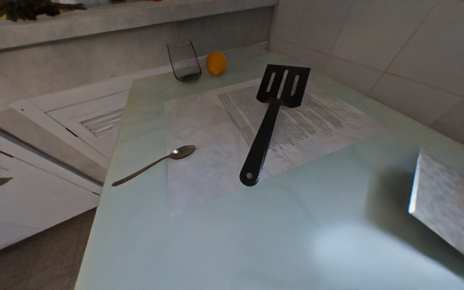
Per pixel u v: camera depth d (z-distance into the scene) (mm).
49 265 750
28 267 750
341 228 160
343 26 379
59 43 374
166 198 196
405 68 310
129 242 164
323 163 217
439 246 145
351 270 137
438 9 250
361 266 139
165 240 163
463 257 138
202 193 198
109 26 368
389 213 167
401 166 206
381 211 169
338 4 371
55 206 677
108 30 372
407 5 277
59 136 496
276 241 156
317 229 161
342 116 284
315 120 282
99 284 142
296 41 519
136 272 146
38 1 362
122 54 446
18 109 406
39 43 360
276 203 183
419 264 137
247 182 199
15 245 822
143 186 210
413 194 146
